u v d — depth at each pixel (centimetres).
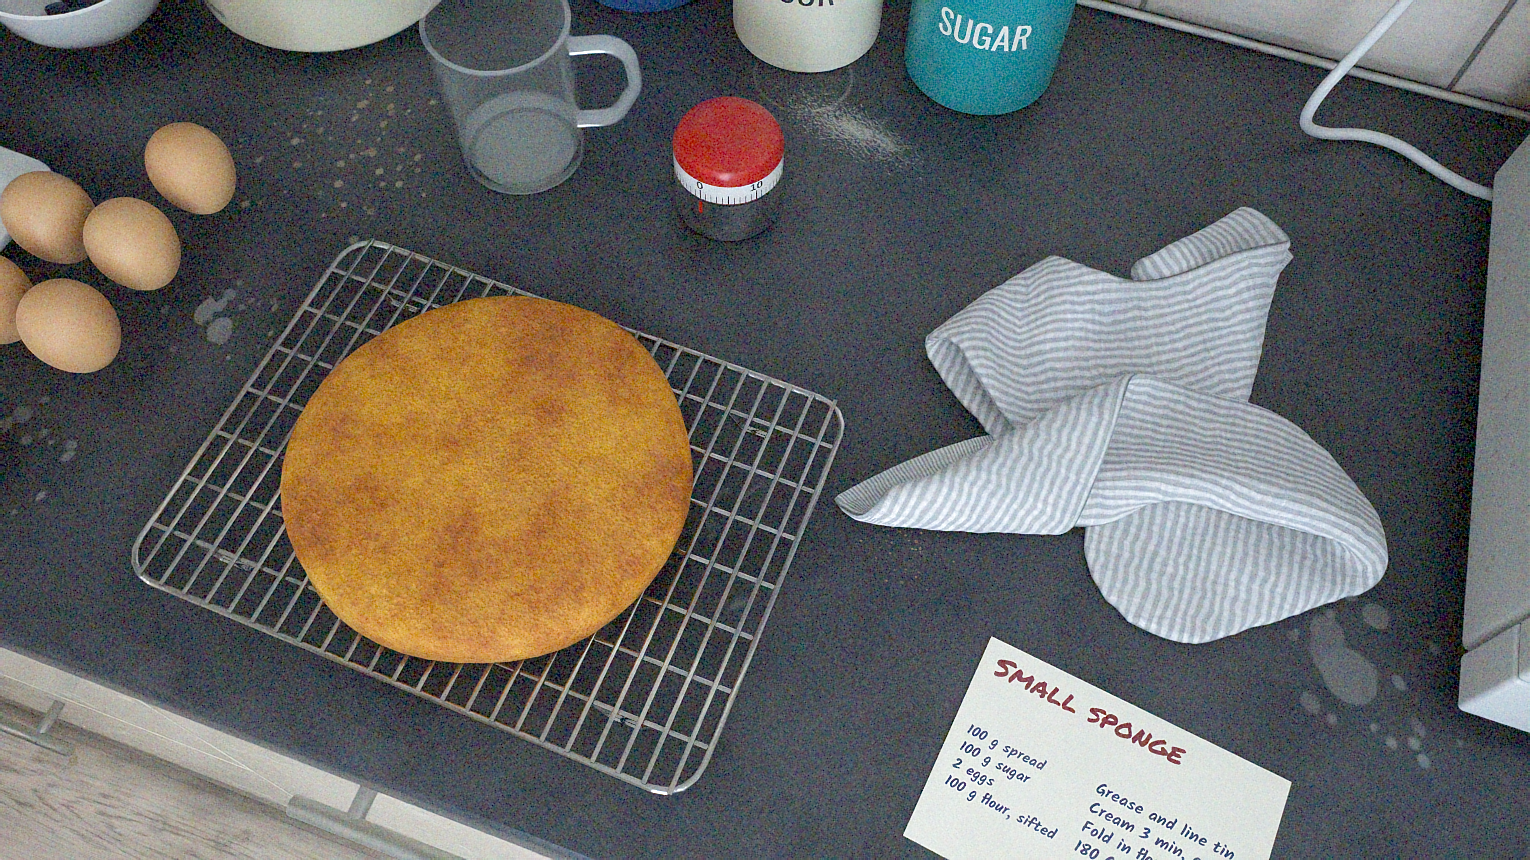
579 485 55.0
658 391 58.1
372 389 57.1
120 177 69.5
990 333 63.3
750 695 55.8
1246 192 71.3
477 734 54.6
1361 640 57.9
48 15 73.9
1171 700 56.2
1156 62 76.3
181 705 55.0
